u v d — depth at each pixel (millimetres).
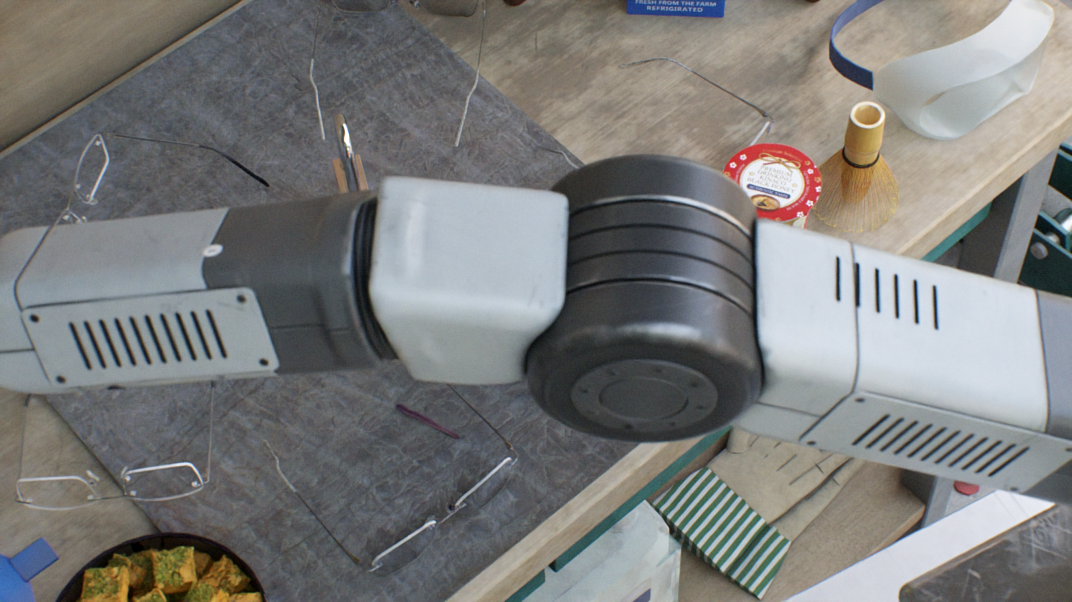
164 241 812
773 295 793
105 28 1520
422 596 1285
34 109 1522
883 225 1454
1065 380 831
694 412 798
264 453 1351
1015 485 865
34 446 1364
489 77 1550
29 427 1373
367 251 775
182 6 1566
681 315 756
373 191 812
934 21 1571
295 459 1348
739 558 2102
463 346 786
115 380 821
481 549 1303
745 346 770
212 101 1539
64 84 1528
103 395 1383
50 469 1353
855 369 794
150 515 1326
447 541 1308
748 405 796
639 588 1946
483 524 1314
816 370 790
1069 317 850
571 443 1349
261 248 790
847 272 815
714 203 793
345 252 773
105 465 1349
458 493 1329
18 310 806
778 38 1565
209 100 1540
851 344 796
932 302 825
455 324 771
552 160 1495
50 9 1464
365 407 1371
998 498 1355
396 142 1509
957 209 1468
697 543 2095
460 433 1356
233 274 784
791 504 2128
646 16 1583
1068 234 2379
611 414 802
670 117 1521
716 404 795
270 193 1484
